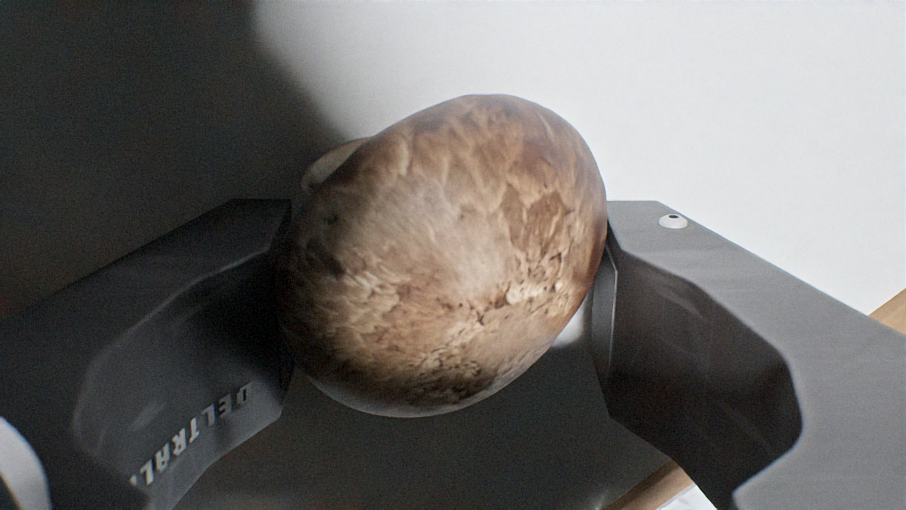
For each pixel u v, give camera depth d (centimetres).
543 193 11.8
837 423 8.8
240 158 14.6
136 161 14.7
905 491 7.8
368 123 14.0
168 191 15.1
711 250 12.7
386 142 11.5
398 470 20.5
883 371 9.7
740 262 12.3
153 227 15.7
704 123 13.8
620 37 12.9
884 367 9.8
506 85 13.5
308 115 14.0
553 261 12.1
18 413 8.8
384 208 11.3
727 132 13.9
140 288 11.3
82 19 13.0
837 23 12.6
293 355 12.9
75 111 14.1
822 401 9.1
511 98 12.3
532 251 11.8
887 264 15.6
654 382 12.7
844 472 8.1
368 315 11.8
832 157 14.1
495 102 12.0
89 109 14.1
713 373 11.5
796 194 14.7
